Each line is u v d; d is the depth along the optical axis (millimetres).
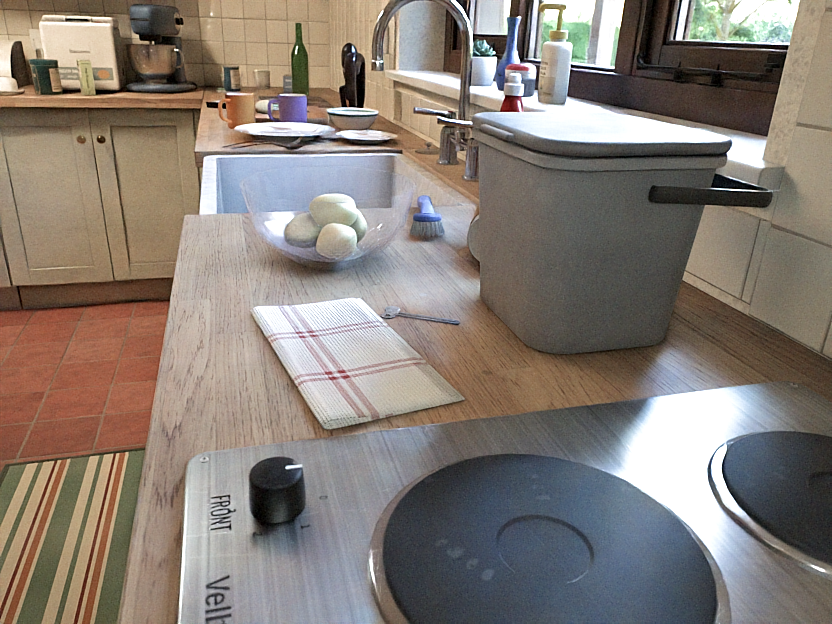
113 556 1597
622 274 605
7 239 2762
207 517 394
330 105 2469
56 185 2740
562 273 591
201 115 2208
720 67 994
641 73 1155
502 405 542
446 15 2090
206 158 1555
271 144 1711
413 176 1525
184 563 360
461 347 640
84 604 1462
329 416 501
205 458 445
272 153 1637
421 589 337
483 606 329
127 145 2754
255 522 392
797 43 657
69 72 2729
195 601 337
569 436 488
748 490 422
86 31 2693
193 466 439
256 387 556
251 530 386
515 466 437
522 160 594
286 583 350
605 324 626
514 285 651
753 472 439
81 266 2890
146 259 2954
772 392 561
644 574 352
